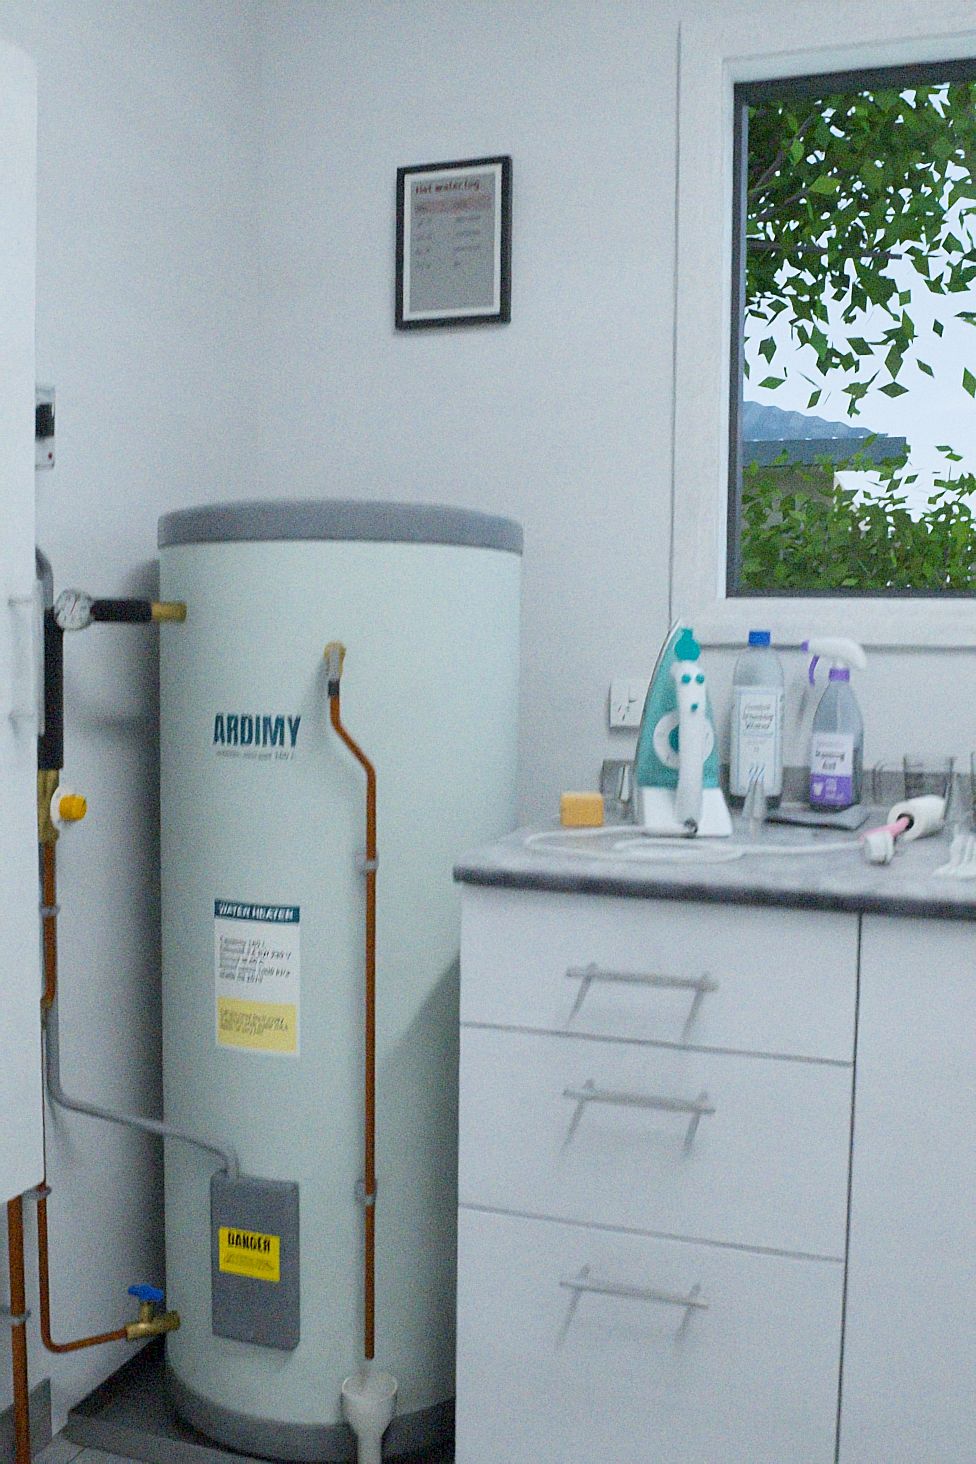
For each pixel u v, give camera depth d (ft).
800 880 4.617
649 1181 4.907
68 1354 6.284
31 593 4.991
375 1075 5.782
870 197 16.660
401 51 7.316
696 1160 4.843
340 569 5.611
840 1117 4.664
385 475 7.490
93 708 6.350
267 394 7.704
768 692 6.505
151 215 6.641
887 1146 4.615
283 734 5.662
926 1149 4.572
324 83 7.478
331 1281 5.807
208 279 7.170
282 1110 5.771
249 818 5.730
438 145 7.277
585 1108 4.972
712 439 6.844
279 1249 5.738
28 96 4.846
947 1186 4.555
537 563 7.228
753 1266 4.795
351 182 7.458
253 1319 5.803
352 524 5.592
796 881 4.617
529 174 7.117
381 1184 5.821
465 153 7.228
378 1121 5.799
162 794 6.208
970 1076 4.511
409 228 7.301
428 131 7.291
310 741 5.654
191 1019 5.981
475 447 7.306
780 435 32.570
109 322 6.351
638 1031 4.888
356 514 5.591
